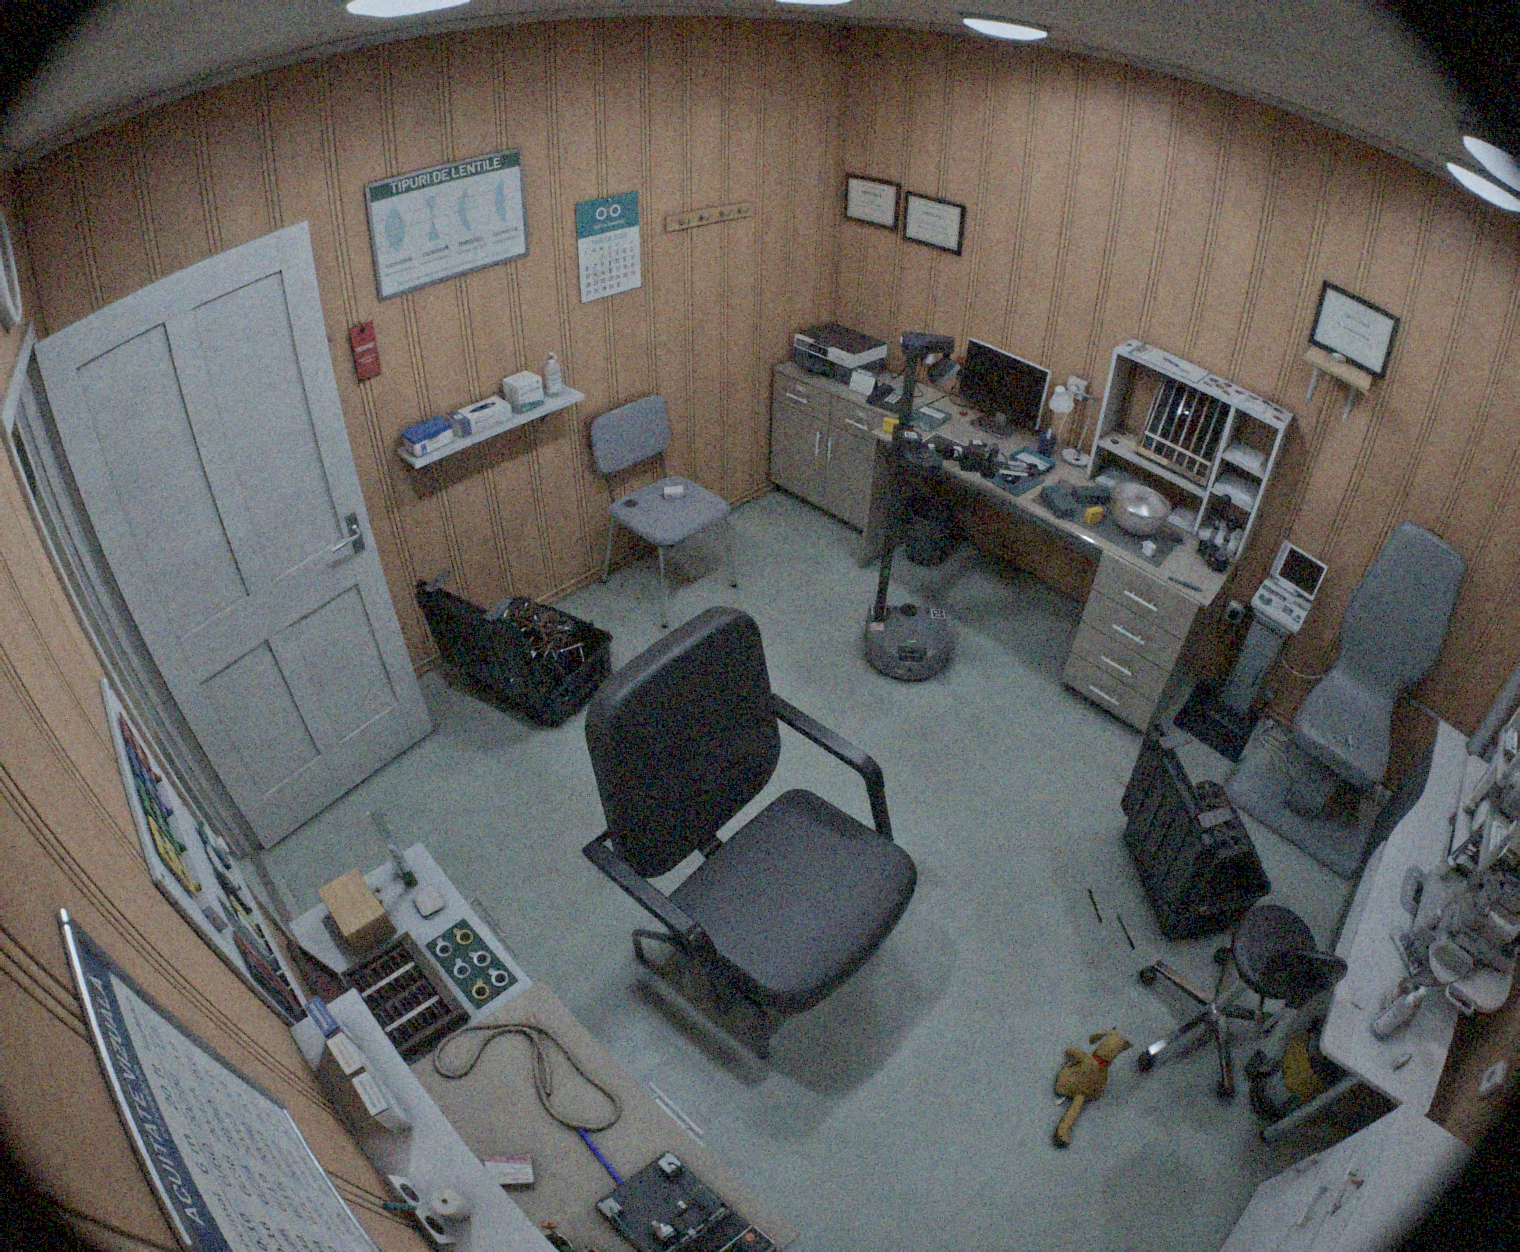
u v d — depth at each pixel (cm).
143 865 81.5
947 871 274.5
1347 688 264.8
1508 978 132.8
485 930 169.8
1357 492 253.5
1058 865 274.3
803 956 201.2
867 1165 195.2
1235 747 312.3
